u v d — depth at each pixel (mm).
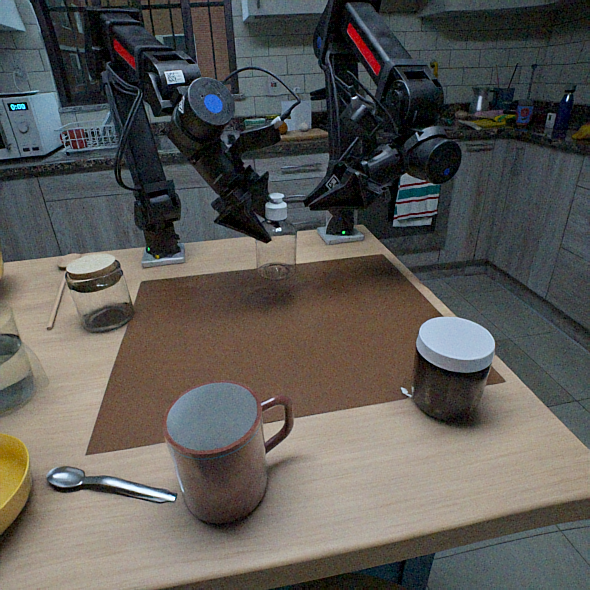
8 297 744
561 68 2478
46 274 823
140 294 729
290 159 2037
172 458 331
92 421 469
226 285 745
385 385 499
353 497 374
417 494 373
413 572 769
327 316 639
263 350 570
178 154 1898
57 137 2144
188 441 384
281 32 2278
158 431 451
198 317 653
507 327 2140
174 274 797
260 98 2422
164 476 402
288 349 569
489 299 2391
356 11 663
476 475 387
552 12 2475
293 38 2303
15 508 344
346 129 796
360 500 371
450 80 2559
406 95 582
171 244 837
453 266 2591
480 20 2421
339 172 647
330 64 725
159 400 493
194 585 320
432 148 567
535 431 428
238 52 2289
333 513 361
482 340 420
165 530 353
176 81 552
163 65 546
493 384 493
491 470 391
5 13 1897
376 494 376
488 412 455
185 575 320
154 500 376
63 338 620
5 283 796
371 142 607
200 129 521
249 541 343
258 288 730
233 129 2451
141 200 757
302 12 1961
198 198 2047
